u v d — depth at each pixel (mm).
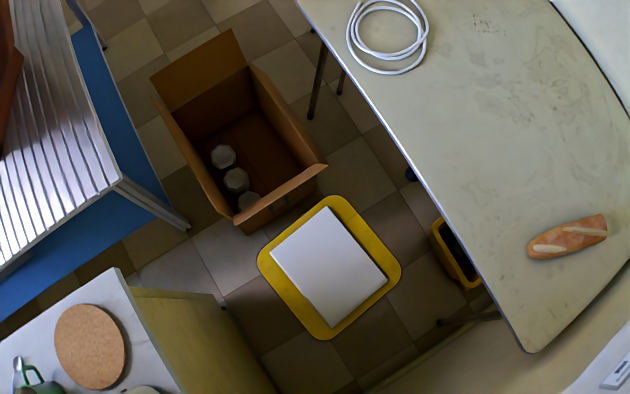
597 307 854
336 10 988
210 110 1515
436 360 1395
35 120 972
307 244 1170
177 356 792
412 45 958
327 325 1136
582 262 873
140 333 712
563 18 1024
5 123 946
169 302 955
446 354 1388
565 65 975
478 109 941
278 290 1153
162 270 1603
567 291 859
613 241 882
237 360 1250
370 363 1544
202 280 1598
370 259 1161
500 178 909
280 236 1182
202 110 1480
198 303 1218
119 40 1804
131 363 700
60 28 1016
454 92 948
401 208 1660
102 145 945
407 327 1571
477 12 997
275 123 1590
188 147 1313
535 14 1005
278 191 1247
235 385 1055
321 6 990
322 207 1199
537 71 967
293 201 1592
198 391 778
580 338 786
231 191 1560
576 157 923
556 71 970
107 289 726
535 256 855
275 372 1534
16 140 948
